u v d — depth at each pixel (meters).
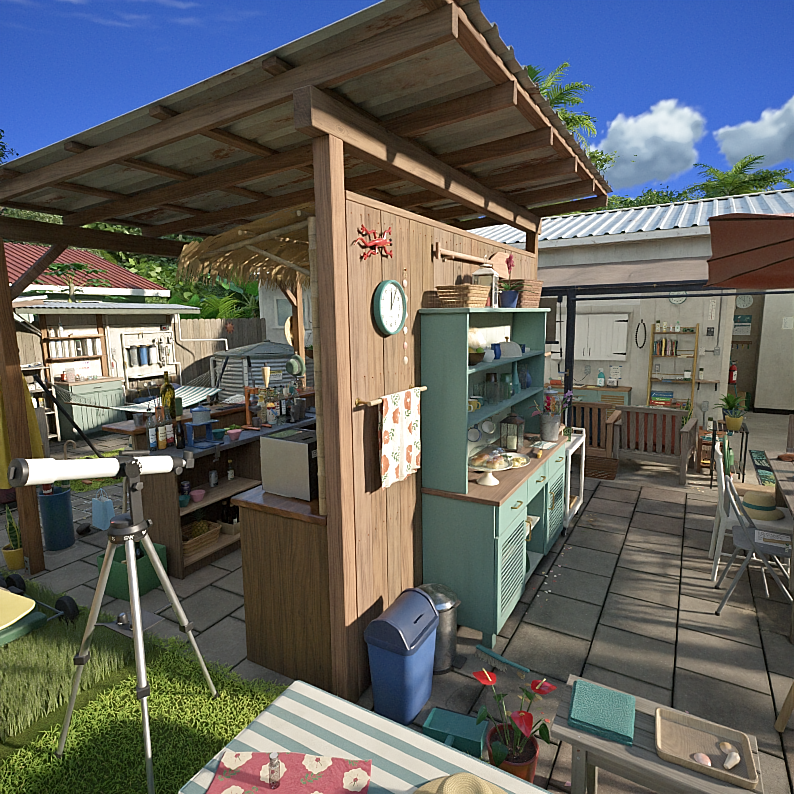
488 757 2.183
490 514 2.740
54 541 4.171
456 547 2.870
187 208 4.020
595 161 36.123
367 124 2.260
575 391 8.227
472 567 2.838
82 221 3.853
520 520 3.089
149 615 2.185
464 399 2.721
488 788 1.492
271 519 2.571
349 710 1.950
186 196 3.301
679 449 5.547
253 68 2.052
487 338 3.664
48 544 4.175
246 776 1.686
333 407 2.223
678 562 3.824
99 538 4.398
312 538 2.451
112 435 8.242
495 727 2.116
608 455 5.852
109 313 8.094
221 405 4.531
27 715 2.412
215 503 4.363
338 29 1.839
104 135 2.603
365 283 2.315
